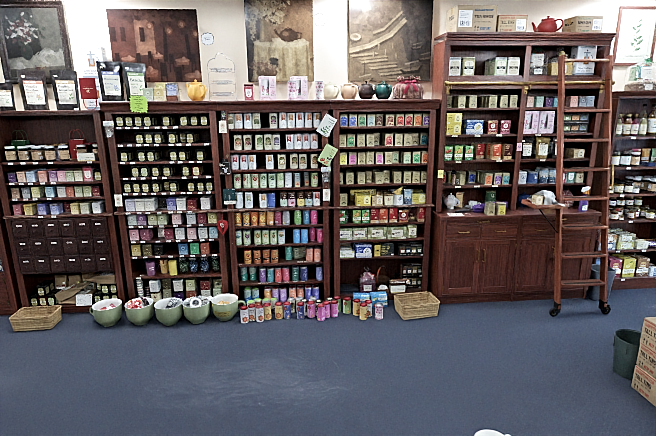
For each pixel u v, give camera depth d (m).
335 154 3.811
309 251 4.053
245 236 3.970
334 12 3.824
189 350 3.359
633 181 4.269
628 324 3.698
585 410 2.661
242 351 3.339
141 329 3.685
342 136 3.808
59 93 3.574
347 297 3.947
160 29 3.715
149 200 3.790
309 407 2.709
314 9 3.805
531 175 4.047
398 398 2.786
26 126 3.833
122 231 3.833
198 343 3.458
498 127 3.950
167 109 3.599
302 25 3.794
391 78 3.962
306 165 3.870
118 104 3.549
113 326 3.740
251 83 3.916
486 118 4.130
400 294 3.998
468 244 3.945
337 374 3.041
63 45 3.690
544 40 3.700
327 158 3.808
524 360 3.189
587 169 3.712
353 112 4.021
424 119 3.831
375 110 3.746
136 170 3.747
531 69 3.840
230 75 3.885
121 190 3.753
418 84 3.739
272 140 3.799
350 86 3.738
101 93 3.555
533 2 3.932
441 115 3.799
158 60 3.774
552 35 3.673
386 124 3.815
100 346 3.427
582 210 3.979
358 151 3.940
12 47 3.669
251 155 3.794
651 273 4.413
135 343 3.466
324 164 3.819
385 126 3.807
